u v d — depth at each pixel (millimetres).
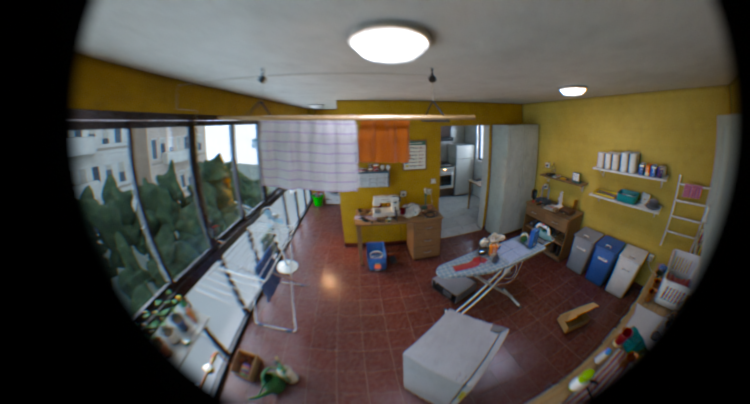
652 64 517
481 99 2984
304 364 692
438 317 1486
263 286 1070
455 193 5405
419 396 496
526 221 2871
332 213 4257
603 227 1605
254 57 783
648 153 1142
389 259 2684
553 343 705
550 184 2811
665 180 765
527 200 3139
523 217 3130
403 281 2164
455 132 6084
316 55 878
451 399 344
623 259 957
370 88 1954
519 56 863
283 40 654
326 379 588
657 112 1035
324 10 489
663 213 752
